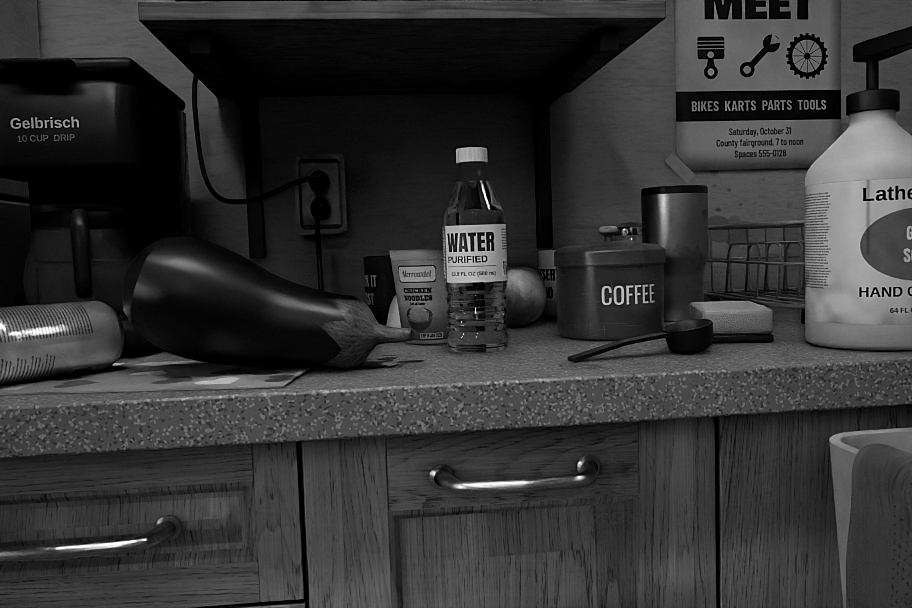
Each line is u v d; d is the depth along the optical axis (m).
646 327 0.864
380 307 1.112
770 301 1.053
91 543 0.607
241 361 0.703
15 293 1.033
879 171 0.705
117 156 0.842
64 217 0.873
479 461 0.678
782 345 0.781
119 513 0.653
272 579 0.666
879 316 0.714
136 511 0.655
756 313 0.801
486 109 1.233
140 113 0.861
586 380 0.642
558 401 0.641
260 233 1.185
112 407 0.603
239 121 1.194
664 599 0.705
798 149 1.285
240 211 1.204
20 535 0.642
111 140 0.839
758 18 1.263
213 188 1.197
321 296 0.705
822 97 1.286
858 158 0.718
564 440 0.685
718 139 1.272
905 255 0.705
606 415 0.646
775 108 1.277
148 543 0.619
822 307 0.750
